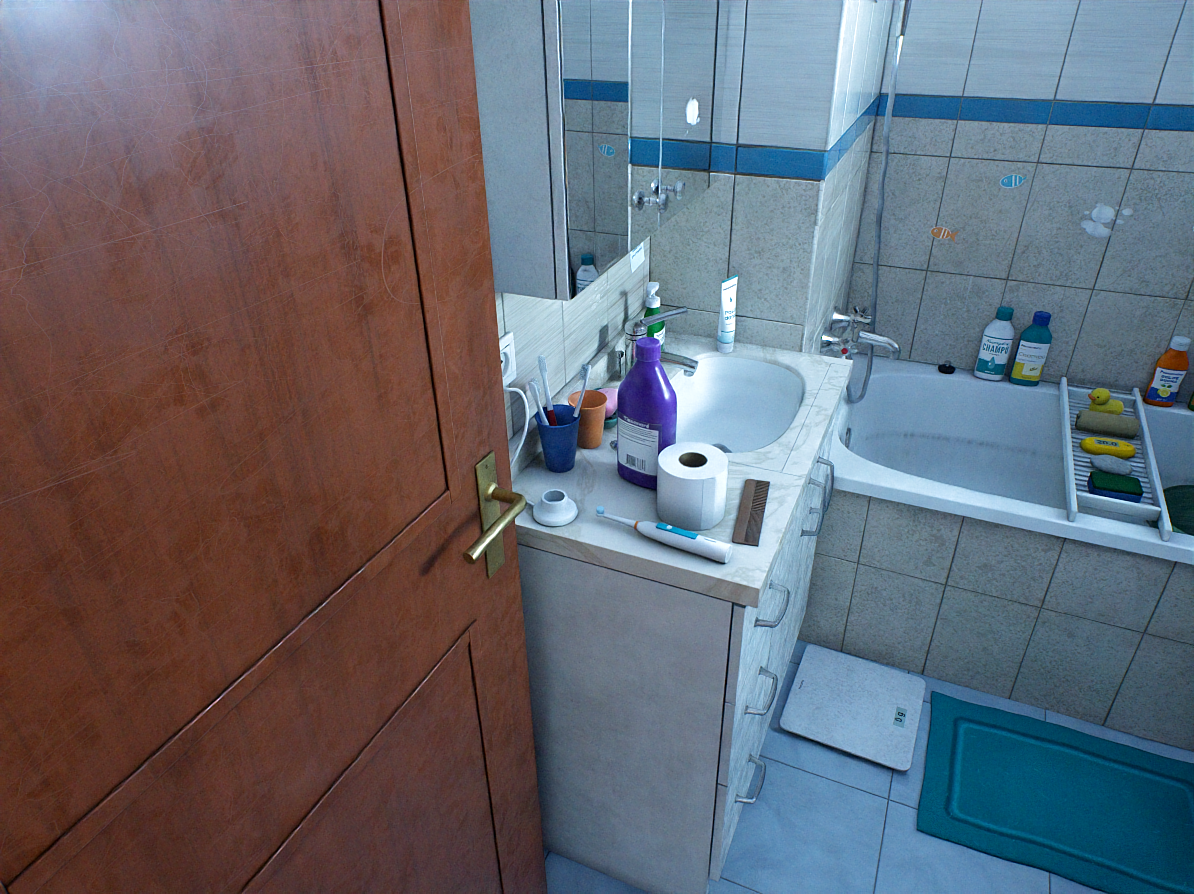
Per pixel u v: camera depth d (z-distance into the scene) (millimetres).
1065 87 1960
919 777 1864
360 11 683
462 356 931
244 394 659
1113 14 1861
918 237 2254
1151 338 2146
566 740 1511
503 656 1199
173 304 584
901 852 1714
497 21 981
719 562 1198
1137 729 1940
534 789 1428
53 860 591
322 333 723
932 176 2167
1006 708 2024
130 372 565
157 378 585
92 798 613
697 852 1515
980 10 1956
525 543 1298
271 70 616
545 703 1482
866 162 2161
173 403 601
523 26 972
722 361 1815
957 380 2331
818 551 2060
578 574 1283
